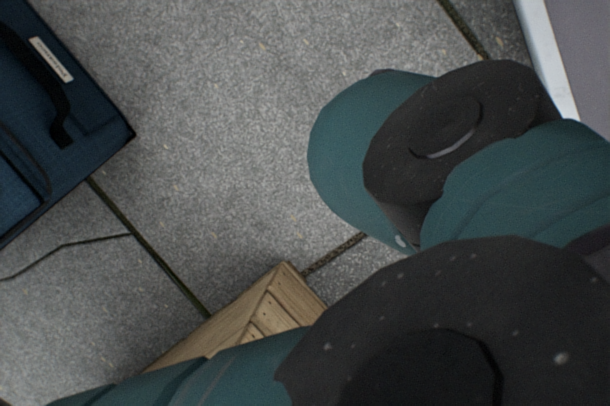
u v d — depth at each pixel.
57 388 0.976
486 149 0.114
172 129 0.827
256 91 0.795
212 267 0.875
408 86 0.145
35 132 0.690
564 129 0.112
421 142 0.126
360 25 0.752
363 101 0.149
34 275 0.924
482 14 0.728
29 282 0.929
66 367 0.962
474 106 0.124
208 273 0.878
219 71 0.795
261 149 0.815
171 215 0.862
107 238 0.890
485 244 0.051
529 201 0.101
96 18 0.801
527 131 0.114
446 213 0.112
